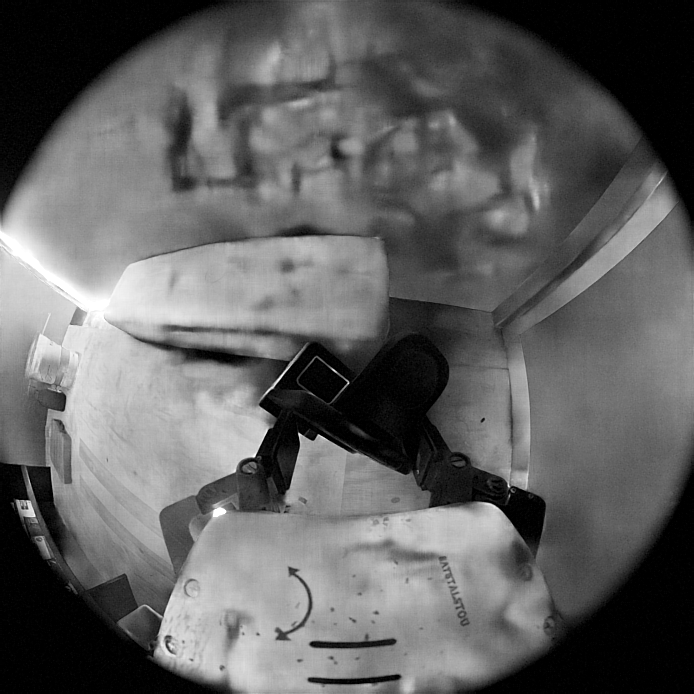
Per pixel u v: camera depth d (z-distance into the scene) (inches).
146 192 8.79
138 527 11.40
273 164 9.52
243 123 6.25
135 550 9.16
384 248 14.70
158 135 4.72
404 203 12.02
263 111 5.75
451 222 12.64
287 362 21.00
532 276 14.66
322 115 6.40
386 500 15.74
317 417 2.84
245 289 13.19
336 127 7.17
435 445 3.00
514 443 16.42
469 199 10.26
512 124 4.06
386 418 3.60
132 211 9.98
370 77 3.99
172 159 7.06
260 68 3.00
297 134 7.56
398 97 4.94
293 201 12.64
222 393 19.74
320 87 4.67
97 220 8.63
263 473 2.57
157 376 20.37
